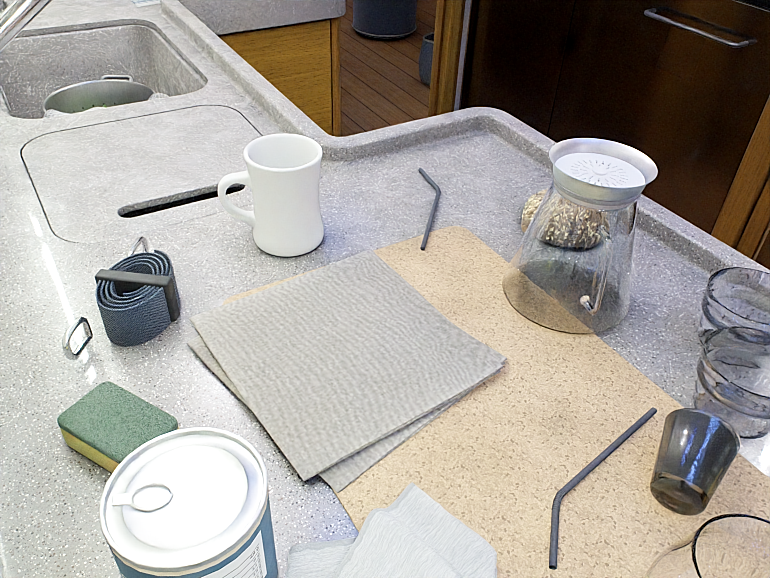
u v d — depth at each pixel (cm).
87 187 92.0
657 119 180.1
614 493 56.8
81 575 50.2
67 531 52.9
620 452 60.2
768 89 152.9
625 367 68.4
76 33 140.7
